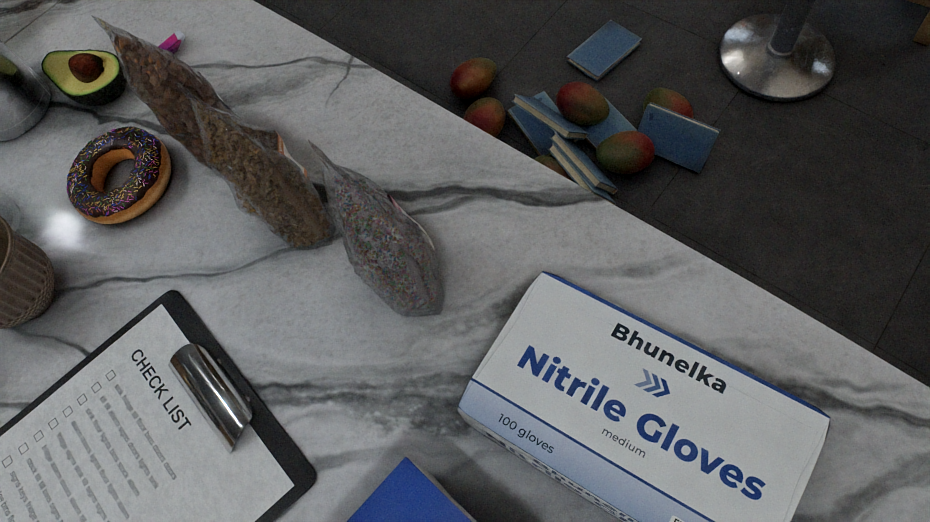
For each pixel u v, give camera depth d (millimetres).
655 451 380
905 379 441
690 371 398
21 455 489
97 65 619
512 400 403
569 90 1583
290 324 517
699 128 1500
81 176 574
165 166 580
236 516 451
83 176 575
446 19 1898
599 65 1727
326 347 504
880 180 1503
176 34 663
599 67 1724
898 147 1536
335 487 456
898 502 408
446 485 448
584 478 378
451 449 458
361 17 1944
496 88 1761
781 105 1628
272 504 452
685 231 1505
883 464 419
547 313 426
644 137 1527
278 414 485
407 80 1812
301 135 602
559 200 538
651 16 1810
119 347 521
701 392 392
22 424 501
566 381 404
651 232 515
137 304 542
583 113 1576
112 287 553
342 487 456
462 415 423
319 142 595
